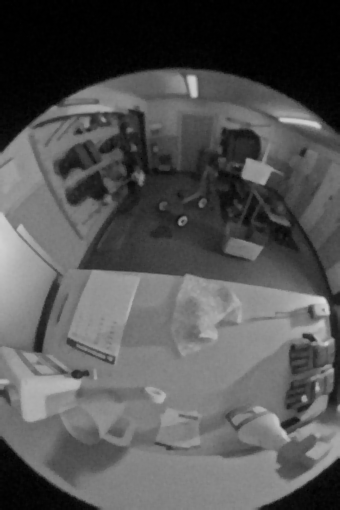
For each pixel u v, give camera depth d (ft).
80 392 0.936
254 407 0.790
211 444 0.761
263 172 2.747
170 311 1.325
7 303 0.694
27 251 0.931
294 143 3.408
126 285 1.420
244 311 1.331
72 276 1.488
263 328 1.253
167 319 1.292
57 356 1.063
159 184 8.320
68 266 4.068
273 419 0.520
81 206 3.665
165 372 1.092
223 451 0.703
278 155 5.665
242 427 0.589
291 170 5.921
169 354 1.160
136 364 1.112
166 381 1.058
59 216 2.962
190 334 1.216
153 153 7.946
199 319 1.169
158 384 1.044
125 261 5.104
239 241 4.256
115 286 1.414
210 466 0.509
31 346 1.041
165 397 0.992
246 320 1.291
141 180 5.778
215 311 1.231
